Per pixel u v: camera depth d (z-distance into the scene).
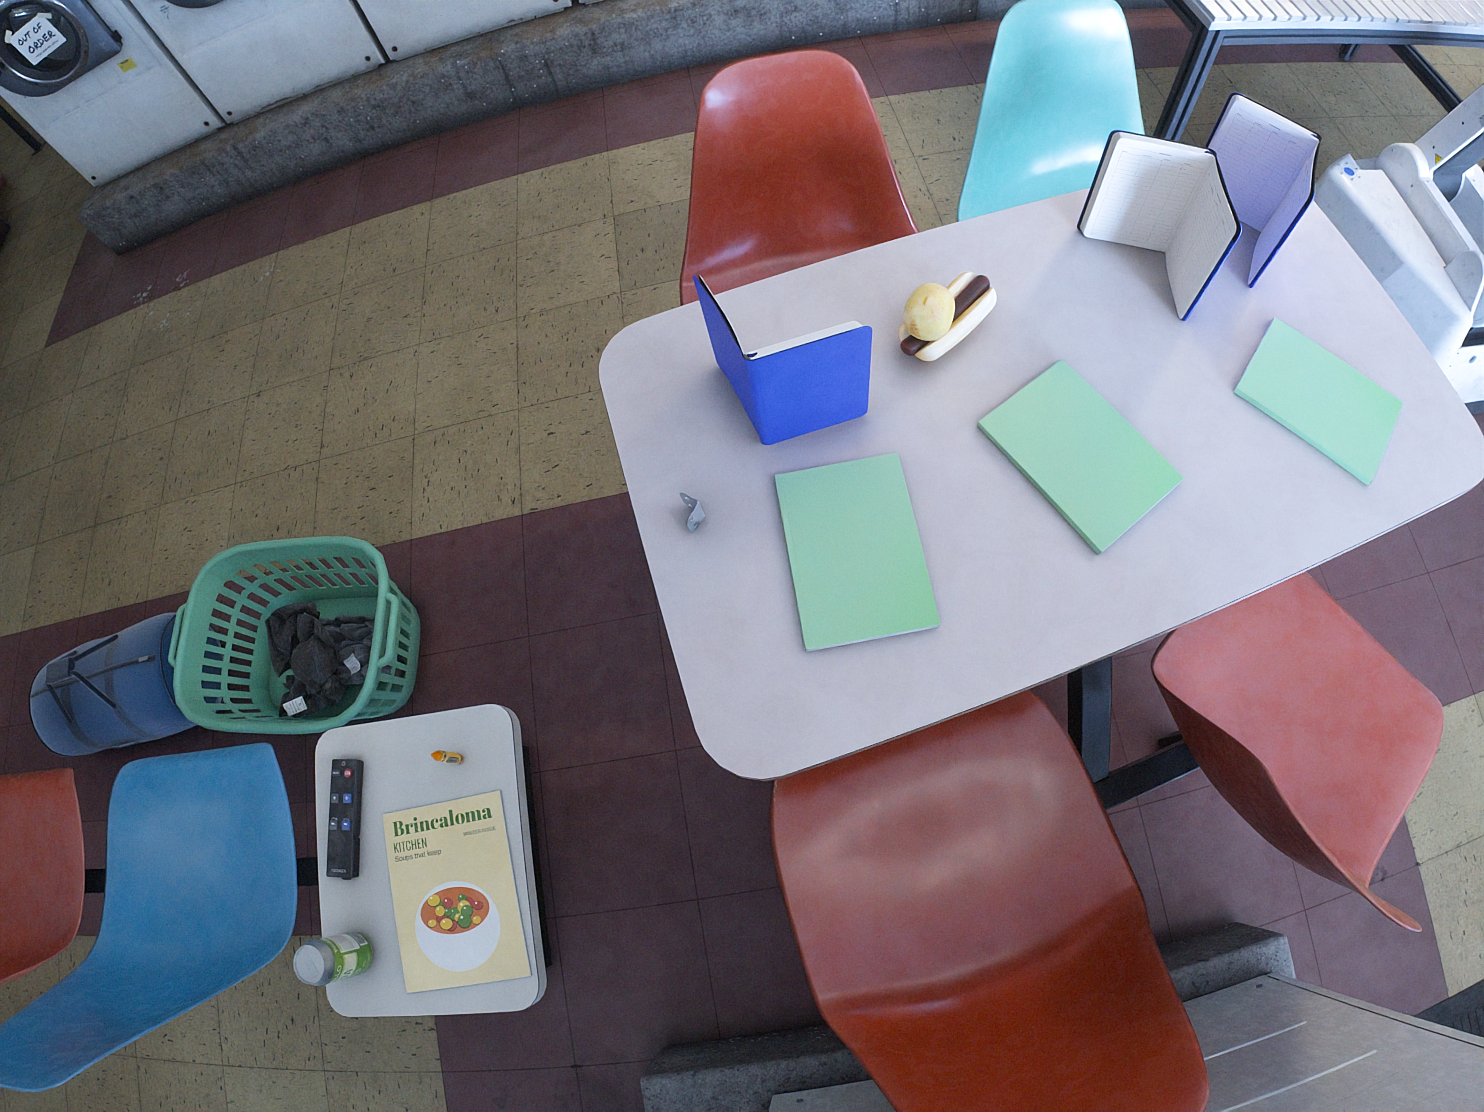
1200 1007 0.982
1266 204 0.879
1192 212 0.822
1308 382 0.818
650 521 0.854
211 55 1.893
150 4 1.677
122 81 1.862
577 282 1.957
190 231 2.324
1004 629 0.765
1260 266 0.850
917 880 0.952
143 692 1.429
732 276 1.318
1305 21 1.160
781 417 0.822
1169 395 0.843
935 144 2.018
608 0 2.104
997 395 0.866
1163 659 0.988
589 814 1.447
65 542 1.870
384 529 1.741
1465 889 1.164
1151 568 0.769
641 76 2.273
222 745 1.578
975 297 0.865
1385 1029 0.687
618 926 1.360
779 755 0.743
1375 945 1.161
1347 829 0.878
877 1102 0.950
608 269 1.961
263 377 1.985
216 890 1.033
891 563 0.793
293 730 1.309
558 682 1.555
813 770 1.000
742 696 0.769
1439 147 1.243
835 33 2.232
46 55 1.634
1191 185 0.805
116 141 2.037
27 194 2.725
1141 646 1.447
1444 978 1.108
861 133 1.131
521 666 1.576
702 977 1.310
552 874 1.408
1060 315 0.899
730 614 0.803
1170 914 1.252
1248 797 0.745
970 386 0.874
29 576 1.845
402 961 0.951
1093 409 0.834
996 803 0.968
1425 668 1.342
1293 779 0.932
